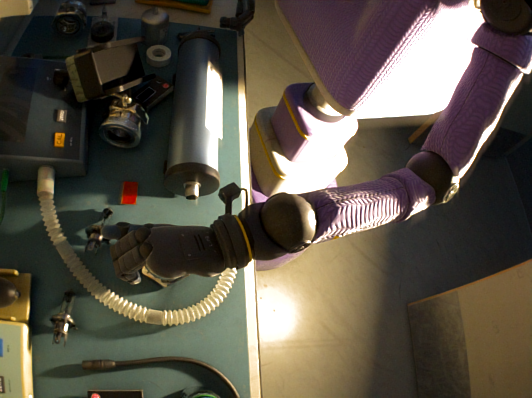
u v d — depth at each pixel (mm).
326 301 1562
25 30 672
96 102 641
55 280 489
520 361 963
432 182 511
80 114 561
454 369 1280
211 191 589
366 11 520
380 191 472
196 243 375
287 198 405
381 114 684
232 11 874
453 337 1323
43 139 506
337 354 1467
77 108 563
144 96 650
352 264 1680
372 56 536
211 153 561
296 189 1160
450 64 569
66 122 541
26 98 514
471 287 1271
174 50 753
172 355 494
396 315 1625
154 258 348
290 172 1042
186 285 545
